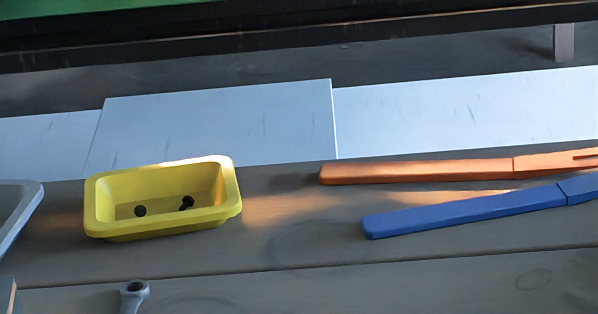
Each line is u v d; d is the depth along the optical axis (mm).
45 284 763
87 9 972
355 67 3043
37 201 814
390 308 705
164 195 842
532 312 689
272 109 1900
